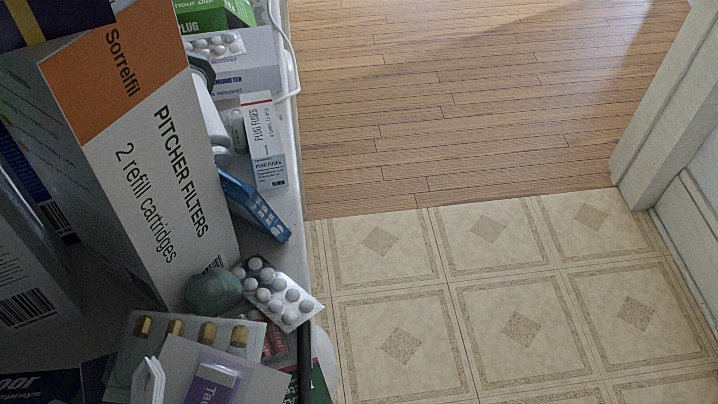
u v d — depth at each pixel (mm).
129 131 317
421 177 1724
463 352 1402
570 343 1418
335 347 1405
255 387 372
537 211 1655
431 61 2038
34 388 414
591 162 1768
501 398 1336
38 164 373
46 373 436
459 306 1475
